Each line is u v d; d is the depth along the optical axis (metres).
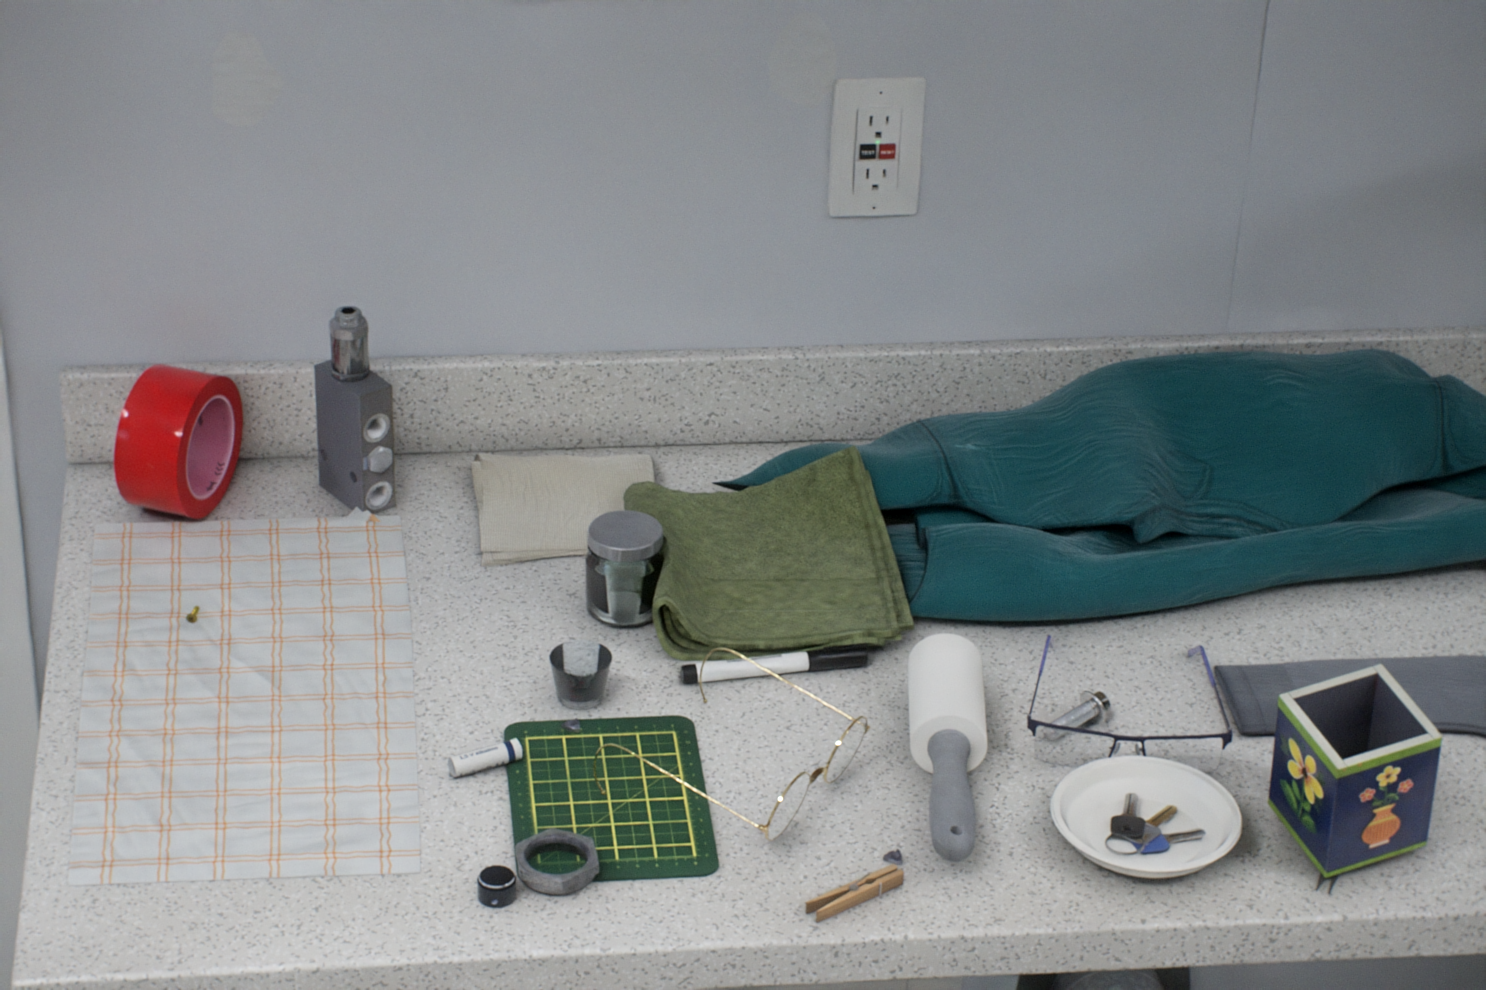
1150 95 2.570
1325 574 2.506
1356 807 2.179
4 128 2.478
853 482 2.533
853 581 2.477
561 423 2.642
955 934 2.159
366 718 2.336
